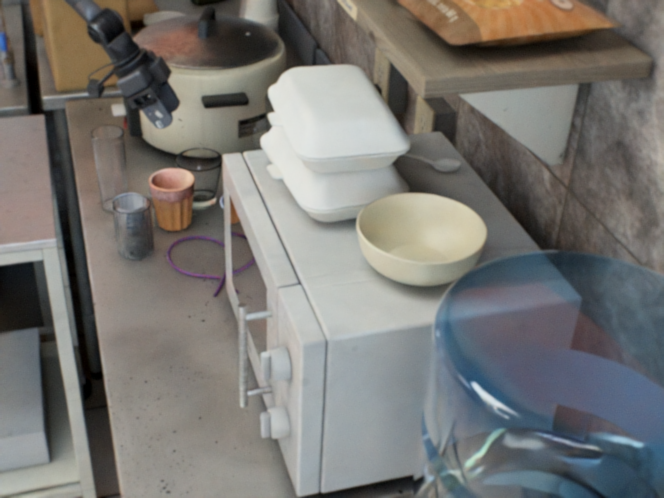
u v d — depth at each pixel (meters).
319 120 1.171
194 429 1.299
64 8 2.086
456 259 1.082
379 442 1.171
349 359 1.076
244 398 1.248
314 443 1.139
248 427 1.307
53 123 2.960
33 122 2.117
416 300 1.115
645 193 1.068
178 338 1.461
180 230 1.717
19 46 2.455
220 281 1.590
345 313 1.089
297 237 1.219
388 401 1.134
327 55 2.239
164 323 1.490
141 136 2.018
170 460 1.250
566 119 1.185
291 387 1.127
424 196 1.204
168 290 1.563
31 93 2.886
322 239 1.217
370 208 1.179
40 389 2.189
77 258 2.452
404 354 1.097
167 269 1.613
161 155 1.951
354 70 1.301
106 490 2.358
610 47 1.031
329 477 1.180
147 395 1.352
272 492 1.211
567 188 1.235
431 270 1.082
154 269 1.612
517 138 1.179
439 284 1.113
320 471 1.173
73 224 2.392
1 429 2.078
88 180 1.854
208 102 1.801
